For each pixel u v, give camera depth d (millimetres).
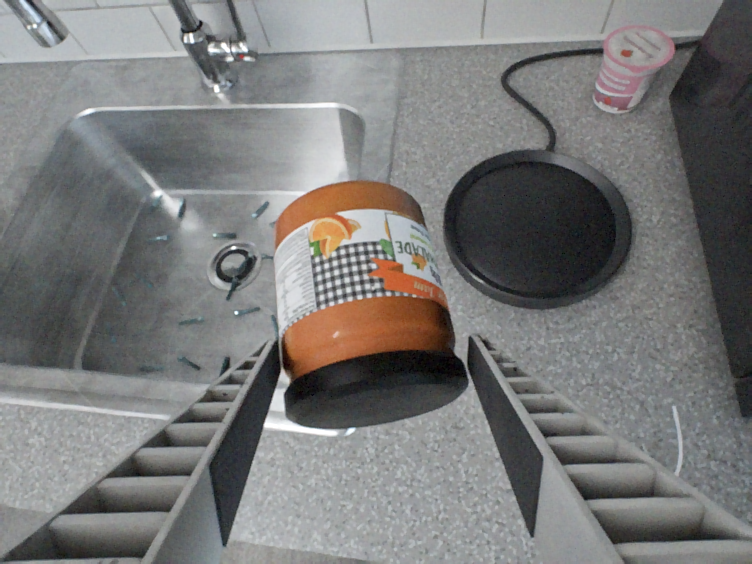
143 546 79
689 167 450
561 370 403
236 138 658
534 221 455
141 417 434
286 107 598
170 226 751
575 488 82
